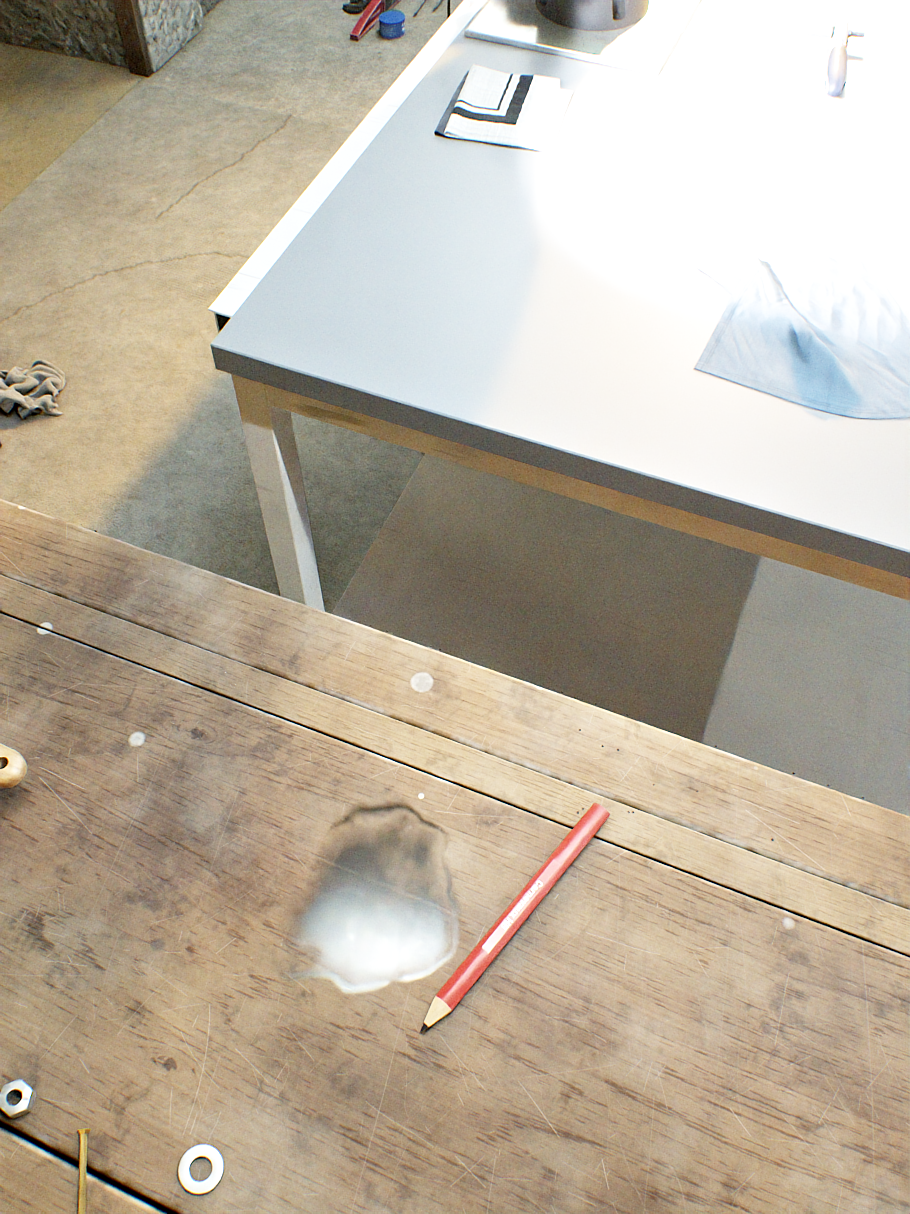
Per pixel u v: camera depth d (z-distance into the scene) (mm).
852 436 1028
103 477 2039
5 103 2793
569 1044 610
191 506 1996
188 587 795
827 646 1532
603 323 1123
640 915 652
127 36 2777
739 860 671
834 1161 574
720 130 1325
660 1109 590
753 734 1452
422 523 1668
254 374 1118
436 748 717
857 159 1289
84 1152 574
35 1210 562
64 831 685
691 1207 562
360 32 2943
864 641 1537
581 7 1428
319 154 2640
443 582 1602
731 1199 564
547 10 1457
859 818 687
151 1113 590
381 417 1090
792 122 1334
